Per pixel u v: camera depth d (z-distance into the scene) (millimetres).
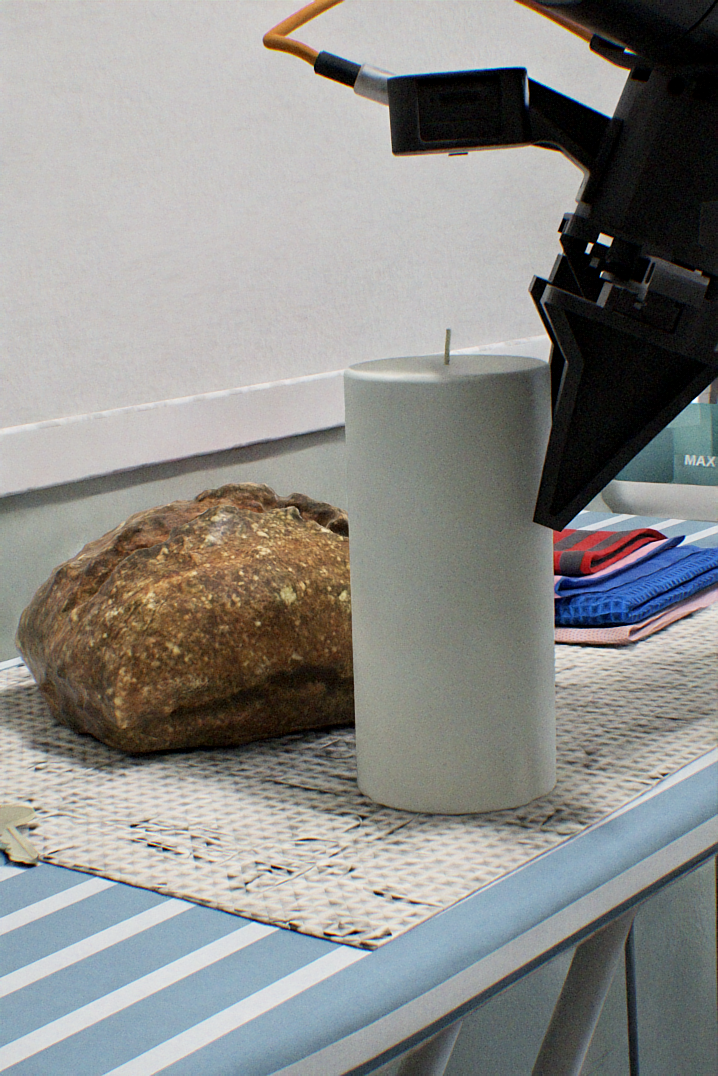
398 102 662
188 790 728
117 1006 546
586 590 938
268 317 1152
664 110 656
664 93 656
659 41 634
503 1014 1430
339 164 1191
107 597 769
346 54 1187
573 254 684
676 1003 1648
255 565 772
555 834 667
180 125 1078
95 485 1051
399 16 1225
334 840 669
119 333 1056
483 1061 1414
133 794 725
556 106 679
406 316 1259
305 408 1175
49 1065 512
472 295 1316
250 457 1150
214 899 619
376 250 1228
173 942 590
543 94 678
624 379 659
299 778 737
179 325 1092
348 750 770
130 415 1058
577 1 610
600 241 1440
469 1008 591
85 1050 520
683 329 628
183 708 756
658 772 729
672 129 655
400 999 560
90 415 1036
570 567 968
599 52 679
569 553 973
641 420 662
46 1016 542
